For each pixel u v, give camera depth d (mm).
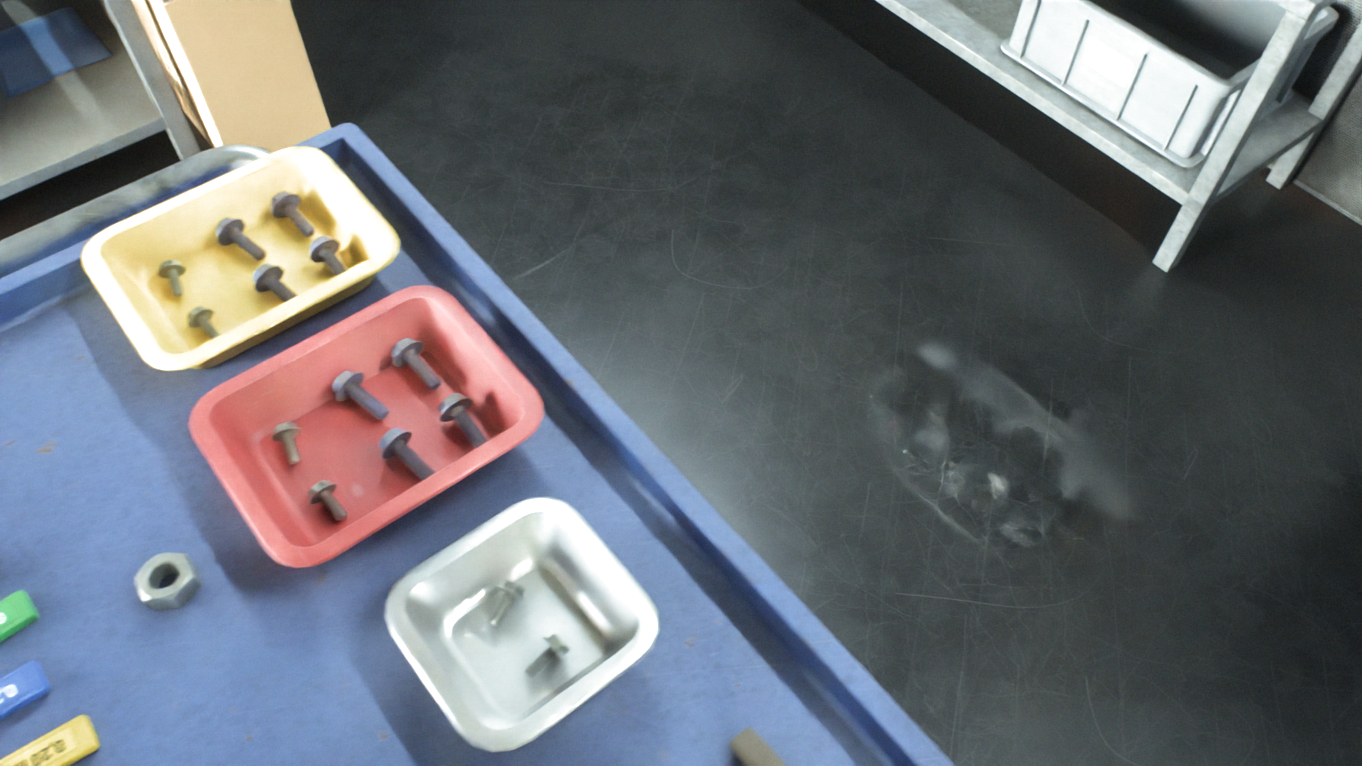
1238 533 1535
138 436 576
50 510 550
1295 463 1604
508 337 614
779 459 1605
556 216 1897
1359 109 1791
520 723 456
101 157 1982
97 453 570
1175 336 1744
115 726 485
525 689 494
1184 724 1375
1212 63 1887
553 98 2083
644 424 1641
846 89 2101
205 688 496
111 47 1979
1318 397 1675
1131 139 1783
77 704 491
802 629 490
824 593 1479
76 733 477
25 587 525
